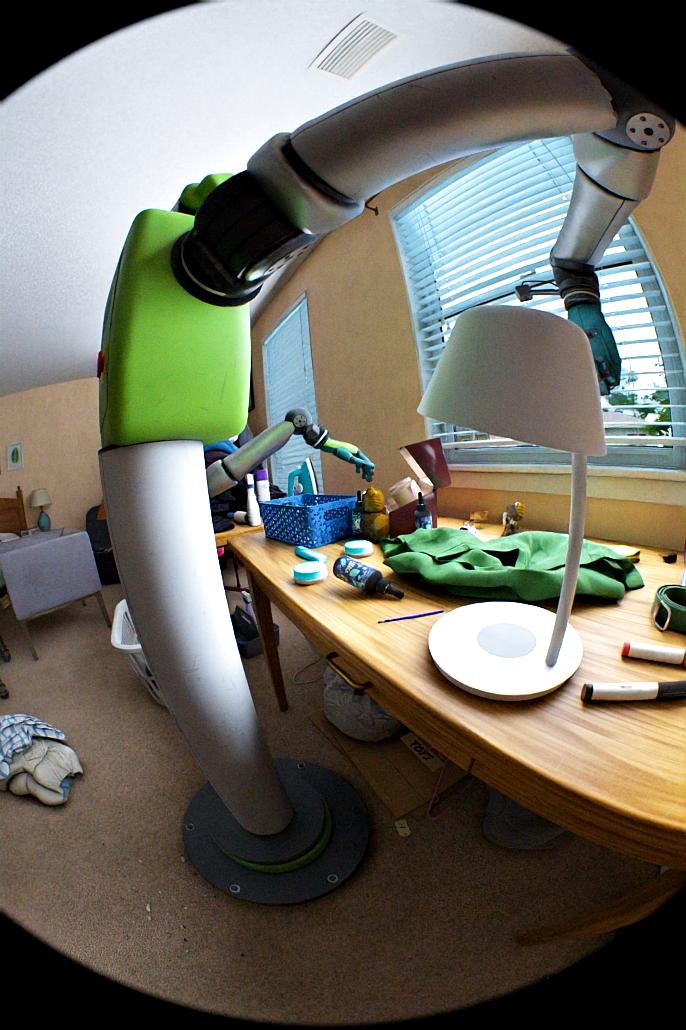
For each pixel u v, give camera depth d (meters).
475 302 0.856
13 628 1.438
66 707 0.875
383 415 1.305
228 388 0.321
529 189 0.440
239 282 0.257
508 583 0.390
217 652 0.372
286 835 0.431
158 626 0.326
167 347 0.251
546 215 0.458
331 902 0.276
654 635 0.205
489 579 0.403
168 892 0.229
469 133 0.070
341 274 1.342
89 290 1.299
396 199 0.873
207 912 0.198
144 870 0.277
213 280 0.252
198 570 0.355
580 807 0.086
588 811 0.078
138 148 0.418
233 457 0.744
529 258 0.598
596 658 0.222
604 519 0.580
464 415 0.207
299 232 0.197
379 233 1.032
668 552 0.383
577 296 0.243
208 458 1.420
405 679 0.280
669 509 0.408
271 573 0.642
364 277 1.202
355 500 0.890
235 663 0.407
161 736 0.865
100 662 1.299
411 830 0.489
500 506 0.881
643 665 0.175
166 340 0.248
